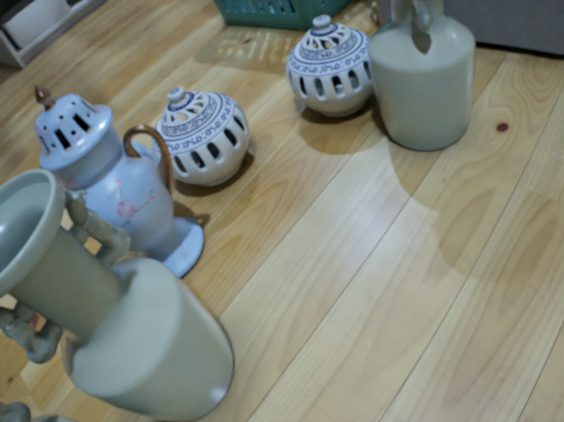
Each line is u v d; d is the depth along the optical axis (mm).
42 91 330
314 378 402
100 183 391
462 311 399
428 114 469
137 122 777
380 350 400
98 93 928
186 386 343
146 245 466
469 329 387
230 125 525
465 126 514
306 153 586
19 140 939
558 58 574
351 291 445
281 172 577
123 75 942
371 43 462
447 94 444
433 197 485
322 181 547
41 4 1306
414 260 446
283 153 599
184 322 328
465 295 407
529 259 408
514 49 611
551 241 411
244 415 398
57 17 1384
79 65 1110
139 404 321
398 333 405
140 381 299
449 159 512
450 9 596
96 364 295
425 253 447
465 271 422
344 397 383
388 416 362
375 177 527
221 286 494
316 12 764
